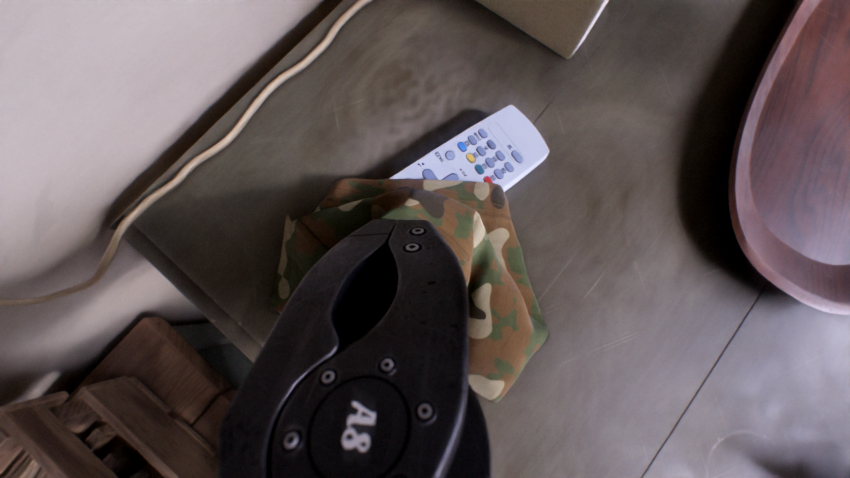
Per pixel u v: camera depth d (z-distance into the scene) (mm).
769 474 210
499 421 217
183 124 297
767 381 220
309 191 245
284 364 88
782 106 246
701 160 249
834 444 213
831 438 214
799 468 211
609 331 227
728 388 220
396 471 67
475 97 259
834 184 235
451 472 77
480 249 211
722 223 240
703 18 272
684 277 233
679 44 267
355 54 266
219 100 310
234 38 282
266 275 234
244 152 251
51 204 252
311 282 112
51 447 259
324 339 93
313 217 201
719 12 273
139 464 357
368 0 271
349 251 128
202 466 337
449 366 84
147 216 242
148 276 388
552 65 264
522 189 245
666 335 226
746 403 218
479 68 264
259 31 296
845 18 260
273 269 235
